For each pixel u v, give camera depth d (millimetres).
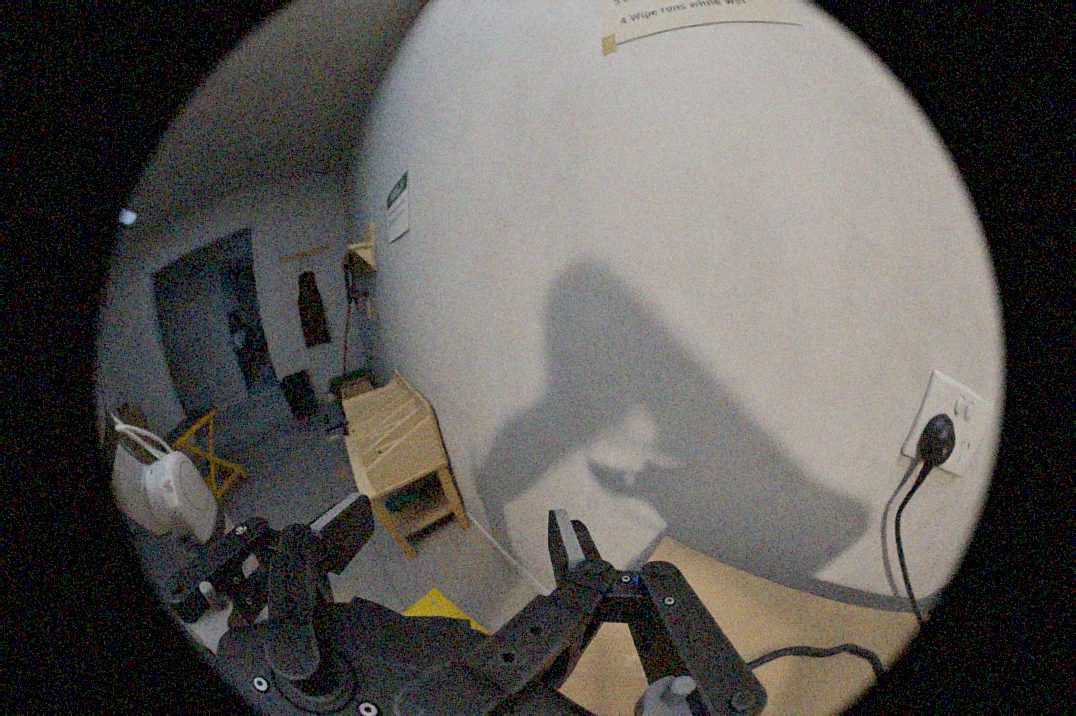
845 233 84
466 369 542
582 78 163
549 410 379
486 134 287
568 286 285
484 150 302
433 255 510
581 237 251
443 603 691
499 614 684
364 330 2011
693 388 218
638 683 86
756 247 142
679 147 148
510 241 327
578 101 182
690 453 236
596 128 187
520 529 652
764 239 135
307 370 2076
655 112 143
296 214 1518
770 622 96
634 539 333
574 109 190
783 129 81
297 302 1798
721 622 118
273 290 1594
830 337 118
